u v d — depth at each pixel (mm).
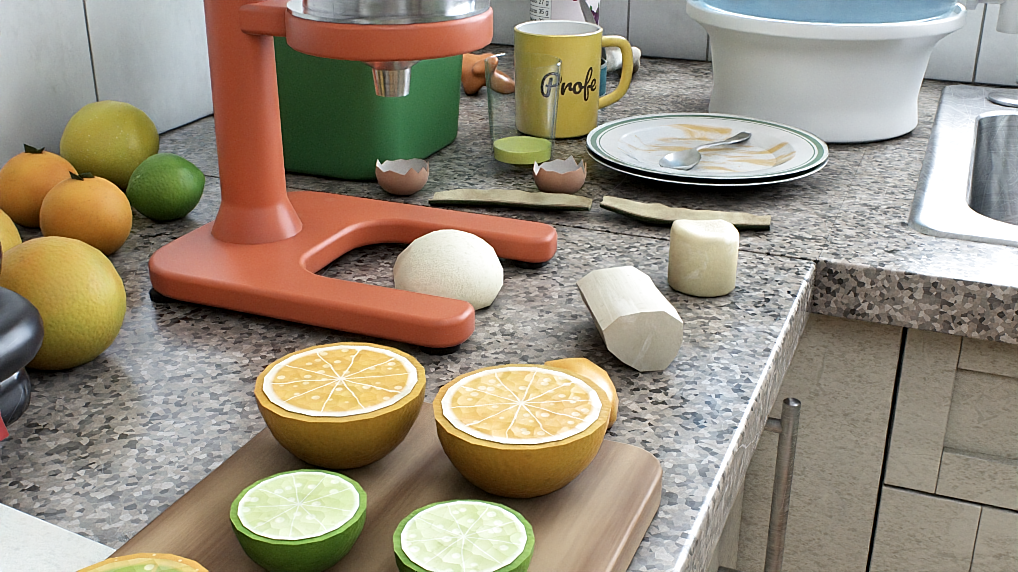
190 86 1084
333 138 910
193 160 980
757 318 678
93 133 860
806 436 861
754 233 814
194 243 725
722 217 830
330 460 470
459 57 998
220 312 684
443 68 972
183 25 1061
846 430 847
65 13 922
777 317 679
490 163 974
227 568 425
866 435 842
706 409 575
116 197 754
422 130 959
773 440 873
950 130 1066
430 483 478
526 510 460
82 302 585
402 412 470
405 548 396
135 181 813
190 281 673
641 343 607
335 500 424
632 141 980
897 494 847
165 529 448
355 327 637
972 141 1034
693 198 887
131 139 874
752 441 593
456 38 618
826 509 877
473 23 626
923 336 796
